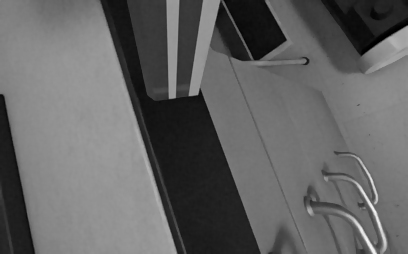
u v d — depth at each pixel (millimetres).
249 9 737
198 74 55
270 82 299
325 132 485
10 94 154
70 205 104
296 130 308
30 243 146
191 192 71
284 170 218
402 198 713
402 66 690
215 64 189
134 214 73
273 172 196
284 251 159
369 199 295
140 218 71
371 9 560
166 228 64
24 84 133
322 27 814
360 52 665
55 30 100
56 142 109
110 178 80
